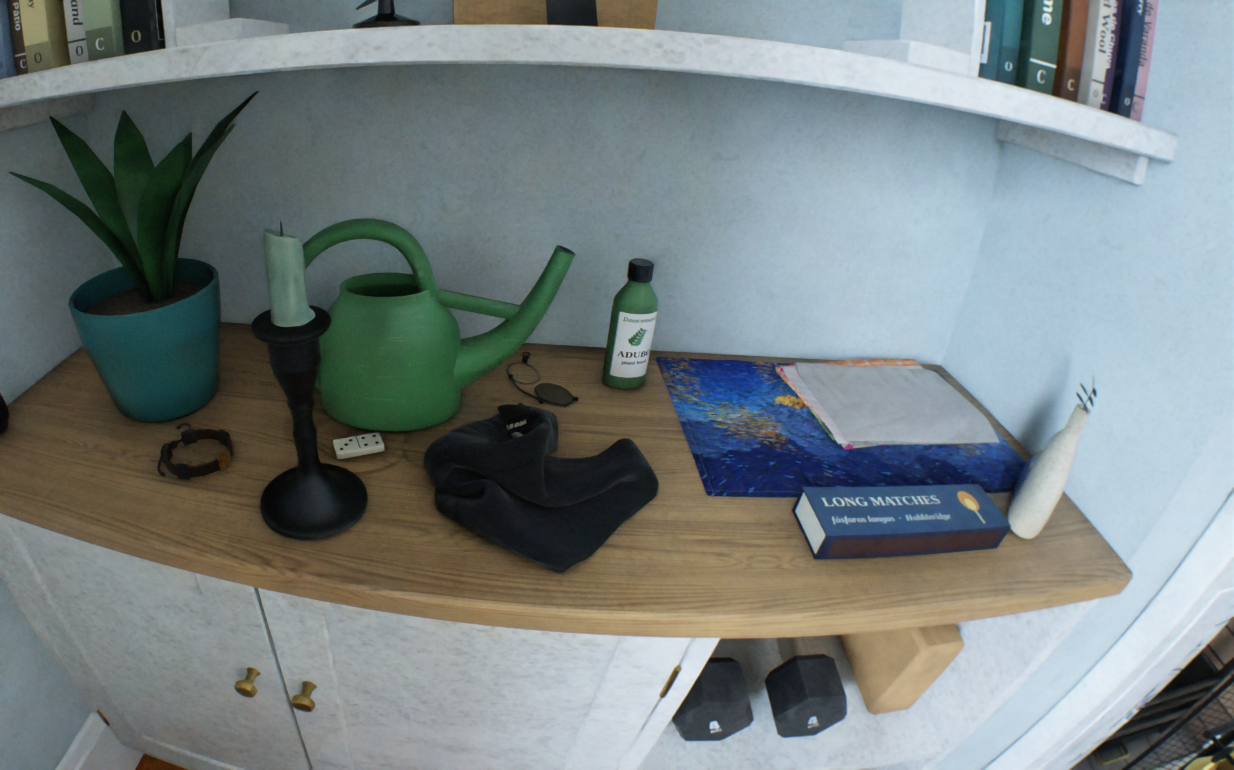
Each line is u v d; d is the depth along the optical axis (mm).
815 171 563
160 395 581
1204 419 193
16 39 493
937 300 572
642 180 624
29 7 467
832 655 574
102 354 550
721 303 658
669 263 655
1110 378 308
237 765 717
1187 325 219
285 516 461
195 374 597
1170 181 233
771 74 331
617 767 496
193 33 474
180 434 585
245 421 605
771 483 456
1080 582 257
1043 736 327
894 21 466
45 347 711
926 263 560
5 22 482
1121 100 247
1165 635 219
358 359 548
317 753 608
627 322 590
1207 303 198
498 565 414
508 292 722
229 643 523
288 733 597
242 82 685
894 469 440
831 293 613
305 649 493
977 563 317
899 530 344
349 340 547
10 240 638
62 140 588
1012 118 281
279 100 685
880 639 500
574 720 472
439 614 395
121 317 526
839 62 313
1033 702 338
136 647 601
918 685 439
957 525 331
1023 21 271
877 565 348
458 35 375
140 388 571
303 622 472
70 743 701
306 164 713
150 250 588
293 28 643
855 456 468
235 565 427
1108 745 426
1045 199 405
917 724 443
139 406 586
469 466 471
